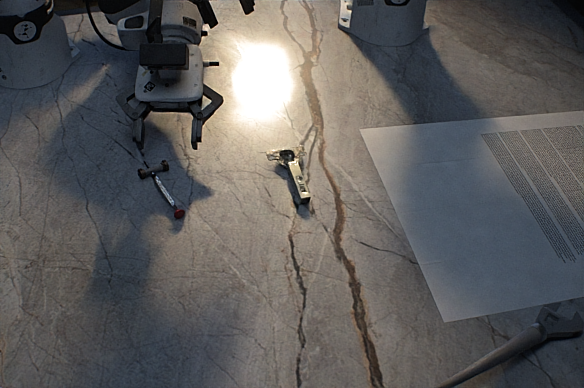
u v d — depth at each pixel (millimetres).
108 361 758
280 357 779
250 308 827
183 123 1073
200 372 758
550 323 820
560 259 915
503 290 870
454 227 947
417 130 1099
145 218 922
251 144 1047
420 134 1092
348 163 1030
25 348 761
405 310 839
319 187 988
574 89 1223
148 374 751
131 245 886
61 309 805
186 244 894
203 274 860
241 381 753
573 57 1306
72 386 731
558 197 1006
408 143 1074
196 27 1019
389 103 1147
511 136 1106
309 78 1184
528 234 946
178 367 760
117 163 997
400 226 942
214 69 1186
